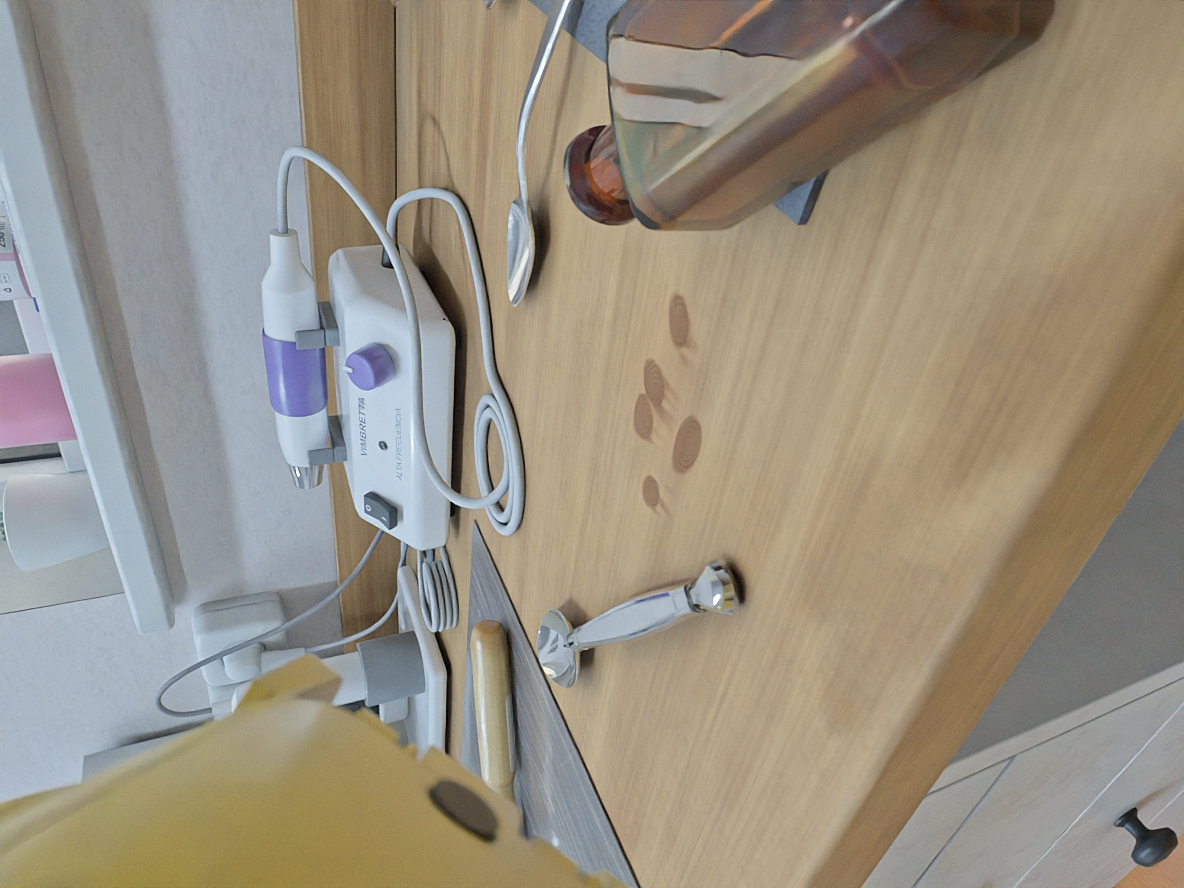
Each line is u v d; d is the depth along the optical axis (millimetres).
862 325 140
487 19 308
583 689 303
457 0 342
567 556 301
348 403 439
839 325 146
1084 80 98
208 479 609
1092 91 97
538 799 381
